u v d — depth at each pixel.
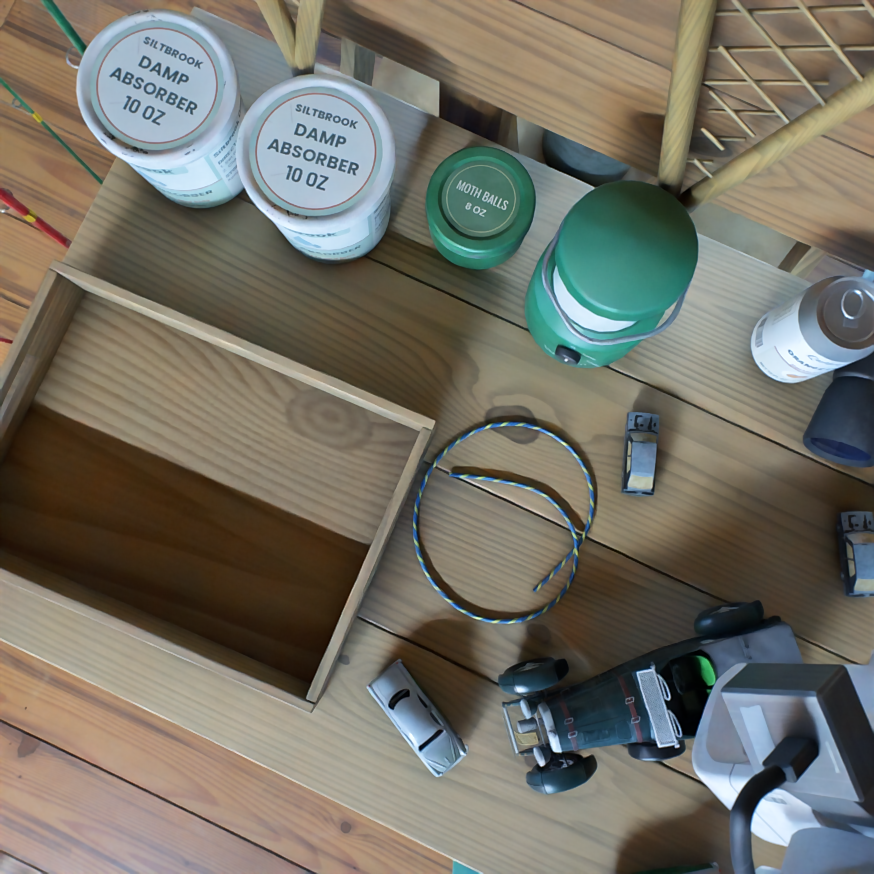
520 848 0.693
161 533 0.712
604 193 0.573
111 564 0.710
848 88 0.435
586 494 0.721
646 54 0.551
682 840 0.694
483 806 0.696
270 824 1.416
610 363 0.730
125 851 1.413
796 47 0.429
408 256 0.742
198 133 0.627
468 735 0.702
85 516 0.714
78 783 1.423
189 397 0.724
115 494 0.716
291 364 0.672
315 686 0.647
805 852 0.321
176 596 0.707
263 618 0.705
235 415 0.722
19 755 1.428
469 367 0.732
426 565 0.716
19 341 0.674
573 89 0.627
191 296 0.739
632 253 0.559
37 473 0.717
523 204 0.689
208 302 0.738
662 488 0.722
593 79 0.604
